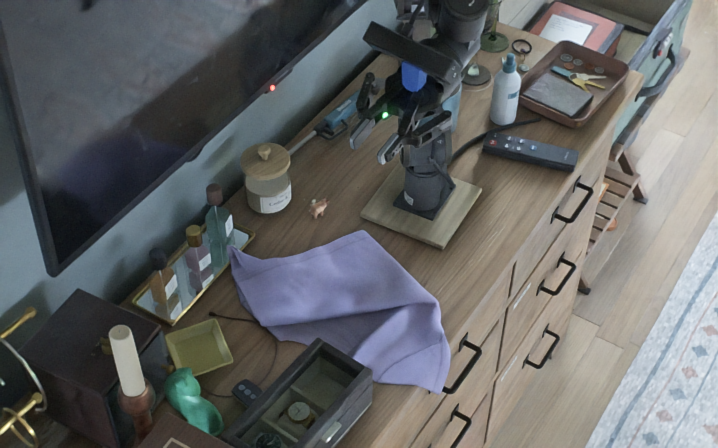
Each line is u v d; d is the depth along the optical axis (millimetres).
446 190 1848
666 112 3378
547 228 2023
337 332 1640
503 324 2049
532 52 2162
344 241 1769
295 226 1805
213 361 1592
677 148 3255
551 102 2015
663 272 2892
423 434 1827
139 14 1188
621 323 2764
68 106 1151
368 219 1813
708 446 2496
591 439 2510
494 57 2149
